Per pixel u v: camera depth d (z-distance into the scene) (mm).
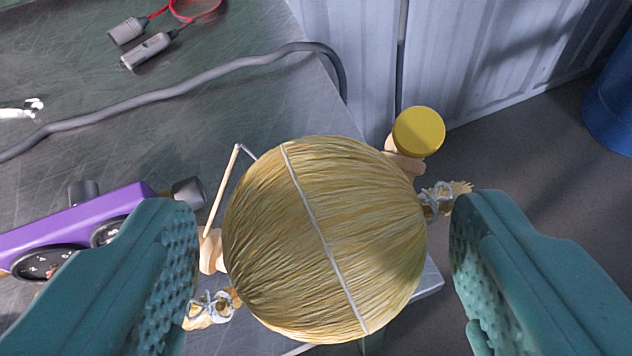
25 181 485
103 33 596
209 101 516
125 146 495
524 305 68
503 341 80
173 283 96
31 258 365
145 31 590
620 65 1242
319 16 906
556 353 59
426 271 389
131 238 86
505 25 1181
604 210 1320
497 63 1309
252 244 89
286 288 87
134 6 619
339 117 484
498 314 83
